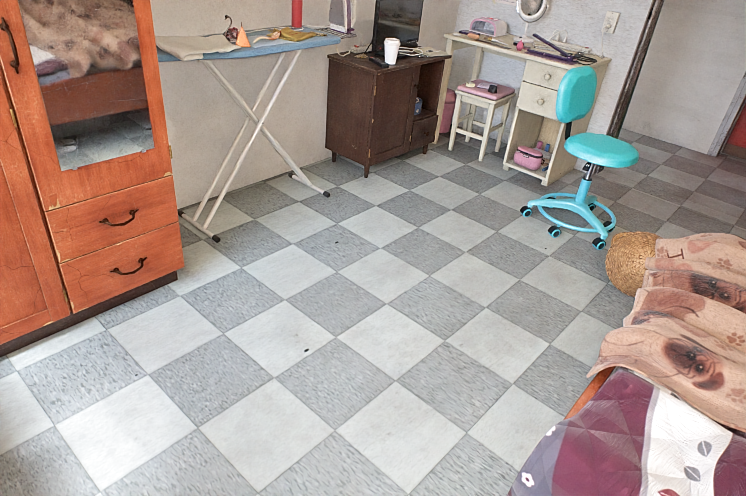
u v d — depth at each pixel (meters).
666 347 1.258
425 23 3.555
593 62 3.010
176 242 2.088
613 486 1.034
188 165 2.644
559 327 2.179
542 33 3.422
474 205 3.023
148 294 2.133
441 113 3.646
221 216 2.686
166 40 2.069
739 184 3.614
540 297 2.341
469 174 3.374
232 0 2.441
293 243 2.535
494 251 2.628
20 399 1.660
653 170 3.694
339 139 3.192
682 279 1.580
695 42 3.855
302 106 3.046
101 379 1.753
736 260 1.731
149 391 1.729
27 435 1.557
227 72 2.583
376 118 2.980
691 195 3.394
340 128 3.152
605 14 3.134
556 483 1.093
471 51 3.809
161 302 2.099
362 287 2.292
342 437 1.644
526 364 1.982
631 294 2.390
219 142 2.724
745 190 3.536
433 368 1.924
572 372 1.967
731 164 3.922
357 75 2.910
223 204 2.789
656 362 1.289
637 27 3.045
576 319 2.232
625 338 1.325
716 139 3.980
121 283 1.980
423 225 2.783
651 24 3.058
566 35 3.267
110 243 1.875
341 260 2.449
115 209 1.833
